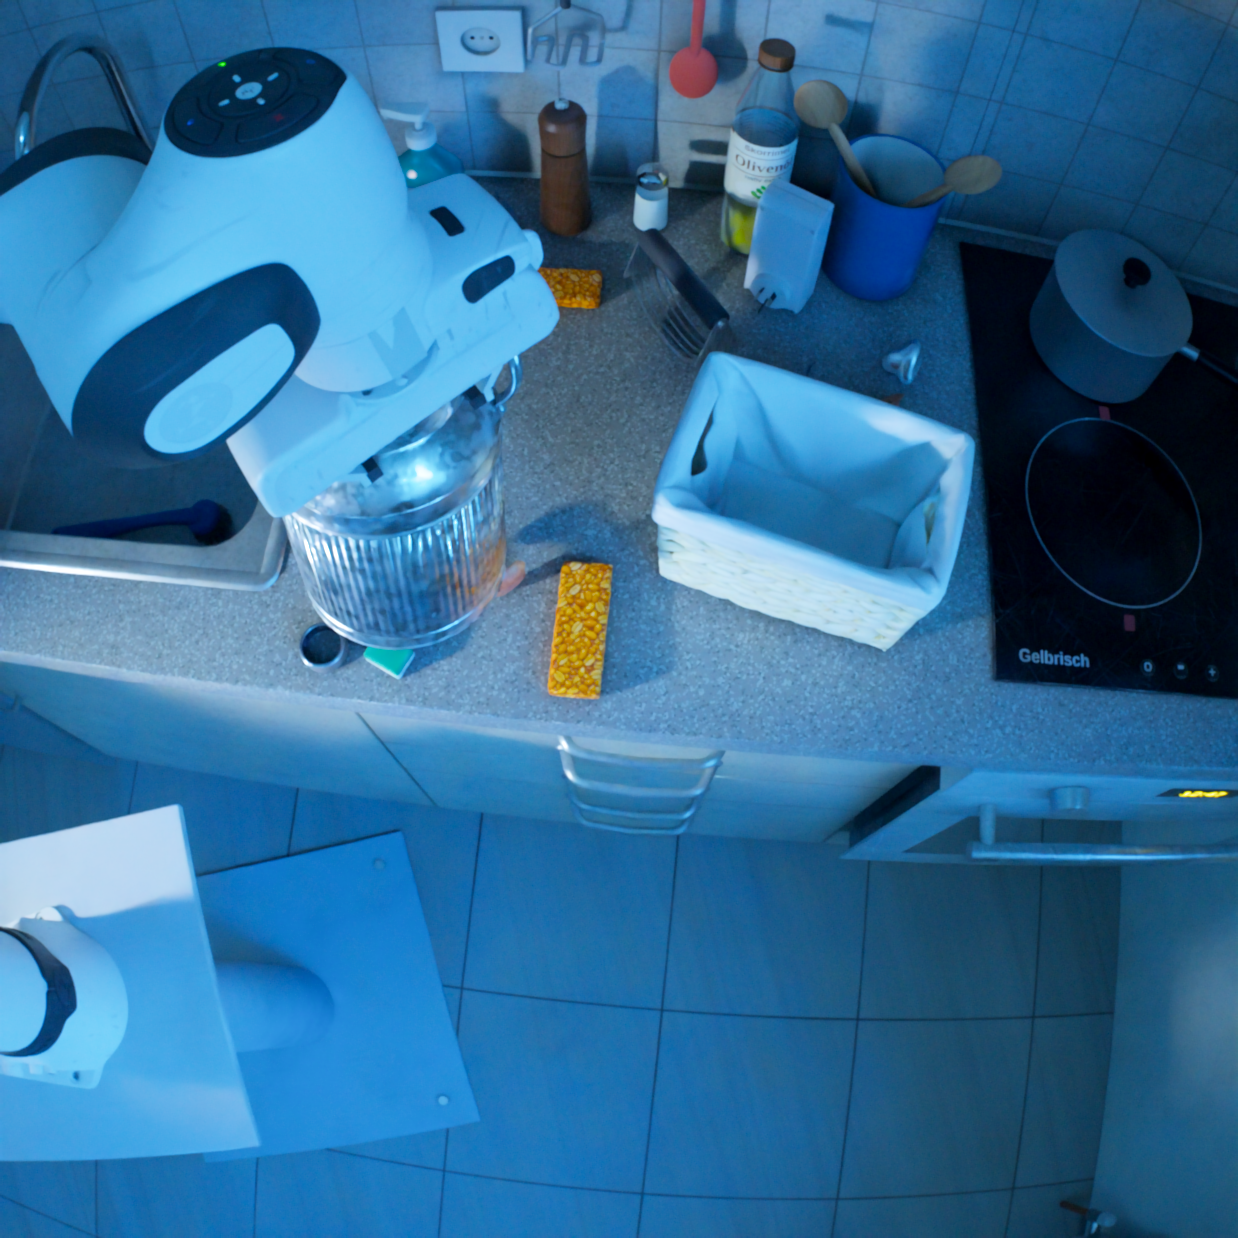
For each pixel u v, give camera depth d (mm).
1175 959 1427
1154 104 835
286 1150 1501
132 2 816
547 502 940
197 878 1672
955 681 883
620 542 926
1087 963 1642
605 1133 1545
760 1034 1610
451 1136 1537
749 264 986
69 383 343
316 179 339
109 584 906
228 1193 1473
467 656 887
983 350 1005
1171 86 804
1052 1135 1525
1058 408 982
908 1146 1530
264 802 1739
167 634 889
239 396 385
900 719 870
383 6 854
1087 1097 1548
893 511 899
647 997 1633
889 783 1153
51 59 708
